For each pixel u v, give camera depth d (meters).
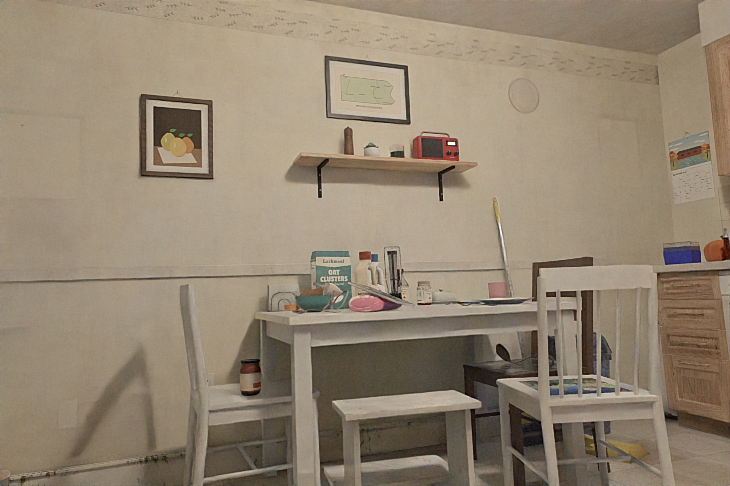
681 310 2.862
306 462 1.755
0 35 2.307
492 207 3.085
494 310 2.049
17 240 2.241
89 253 2.328
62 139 2.342
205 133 2.551
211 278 2.493
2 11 2.320
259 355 2.530
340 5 2.882
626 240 3.409
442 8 2.955
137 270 2.374
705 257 3.109
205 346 2.450
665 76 3.622
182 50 2.567
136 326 2.359
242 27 2.682
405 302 1.957
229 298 2.511
